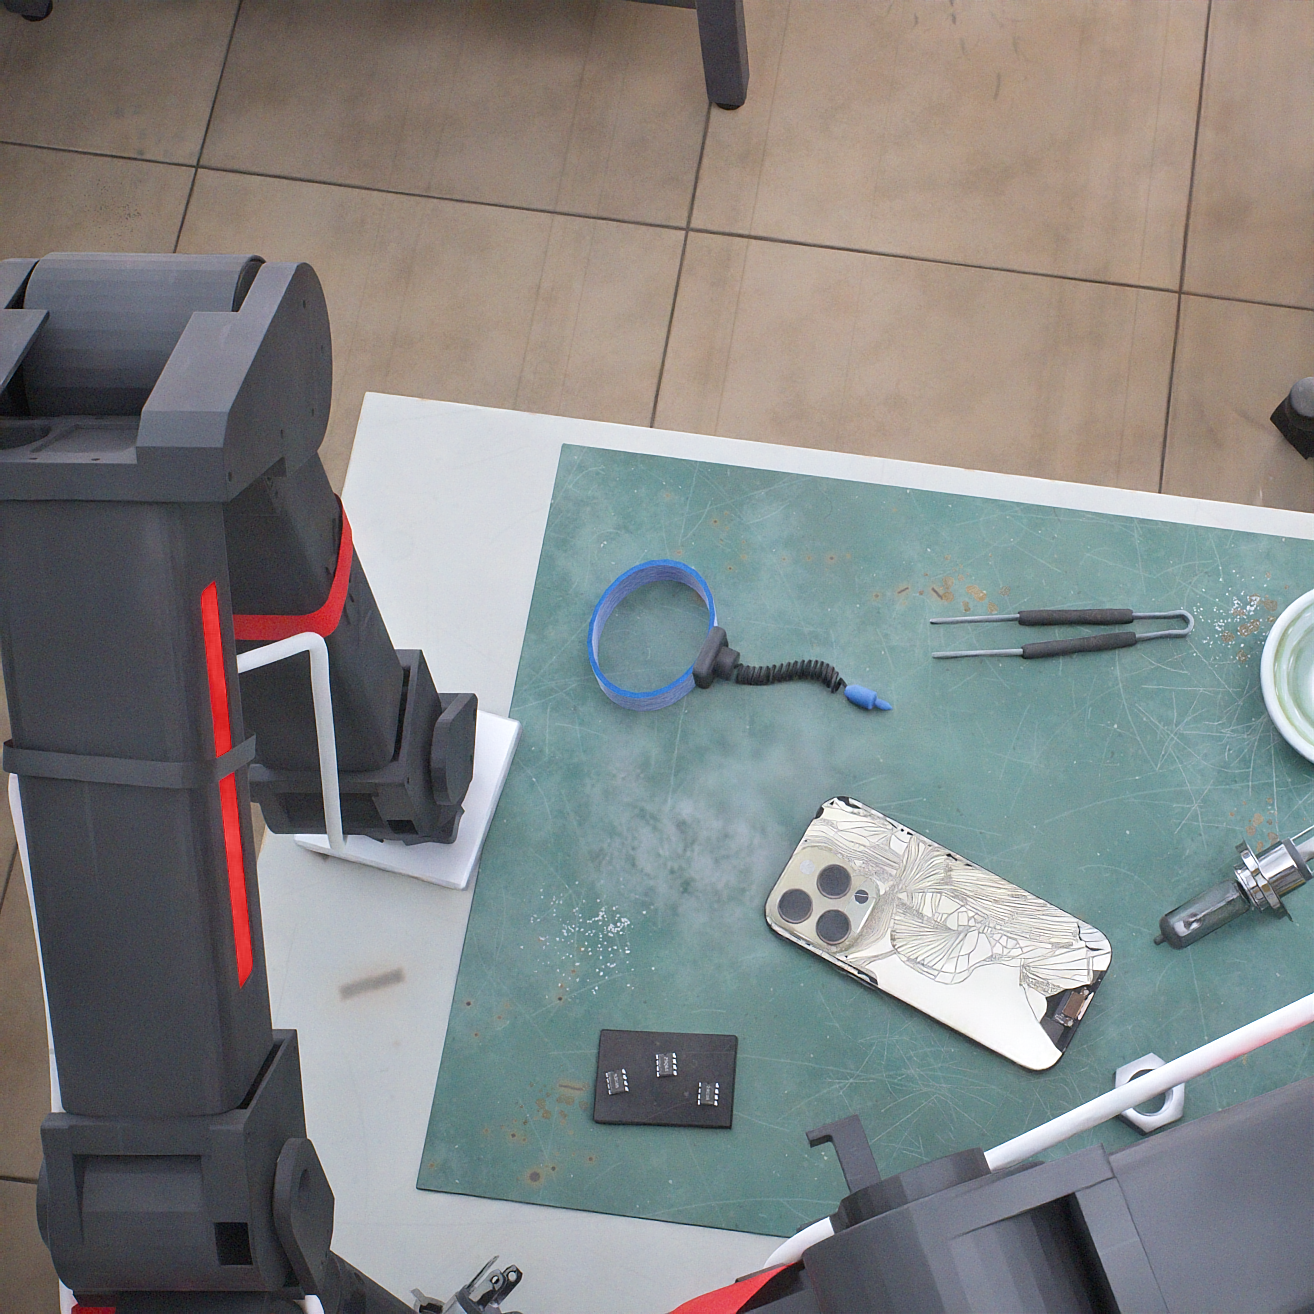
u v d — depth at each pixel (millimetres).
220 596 600
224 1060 614
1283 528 1029
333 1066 938
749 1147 931
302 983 949
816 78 1997
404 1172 926
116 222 1930
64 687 573
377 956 954
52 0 1998
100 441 578
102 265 609
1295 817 983
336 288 1916
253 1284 636
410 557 1011
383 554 1011
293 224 1935
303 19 2000
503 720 975
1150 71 2010
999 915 955
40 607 565
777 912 951
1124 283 1942
